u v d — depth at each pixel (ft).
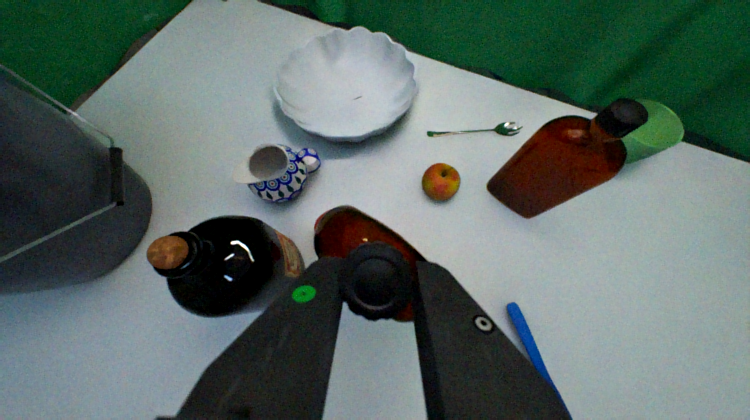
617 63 1.346
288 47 1.799
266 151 1.338
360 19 1.768
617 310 1.203
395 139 1.534
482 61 1.675
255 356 0.256
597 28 1.283
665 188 1.410
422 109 1.607
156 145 1.534
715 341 1.156
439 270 0.393
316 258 1.297
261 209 1.389
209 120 1.592
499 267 1.274
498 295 1.229
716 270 1.260
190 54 1.784
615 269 1.266
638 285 1.240
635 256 1.287
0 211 0.759
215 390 0.227
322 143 1.529
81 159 0.977
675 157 1.475
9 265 0.849
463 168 1.463
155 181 1.452
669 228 1.334
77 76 1.607
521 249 1.303
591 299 1.220
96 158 1.052
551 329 1.177
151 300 1.236
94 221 1.032
